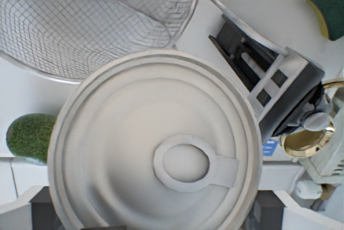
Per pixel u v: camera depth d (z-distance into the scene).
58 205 0.083
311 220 0.090
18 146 0.331
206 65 0.100
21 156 0.338
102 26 0.342
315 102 0.199
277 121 0.189
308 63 0.165
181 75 0.100
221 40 0.348
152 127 0.096
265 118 0.184
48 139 0.343
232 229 0.101
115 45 0.358
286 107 0.182
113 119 0.092
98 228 0.067
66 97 0.388
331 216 0.598
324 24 0.373
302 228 0.093
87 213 0.089
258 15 0.366
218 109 0.105
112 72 0.093
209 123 0.104
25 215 0.095
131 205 0.093
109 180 0.091
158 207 0.096
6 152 0.423
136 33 0.353
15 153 0.337
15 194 0.475
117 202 0.092
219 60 0.394
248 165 0.109
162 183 0.097
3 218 0.088
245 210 0.103
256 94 0.193
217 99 0.105
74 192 0.088
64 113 0.084
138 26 0.349
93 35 0.346
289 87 0.173
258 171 0.105
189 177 0.100
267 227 0.101
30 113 0.358
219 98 0.105
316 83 0.179
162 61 0.099
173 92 0.099
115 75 0.093
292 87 0.173
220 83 0.105
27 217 0.096
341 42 0.410
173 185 0.096
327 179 0.501
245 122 0.108
